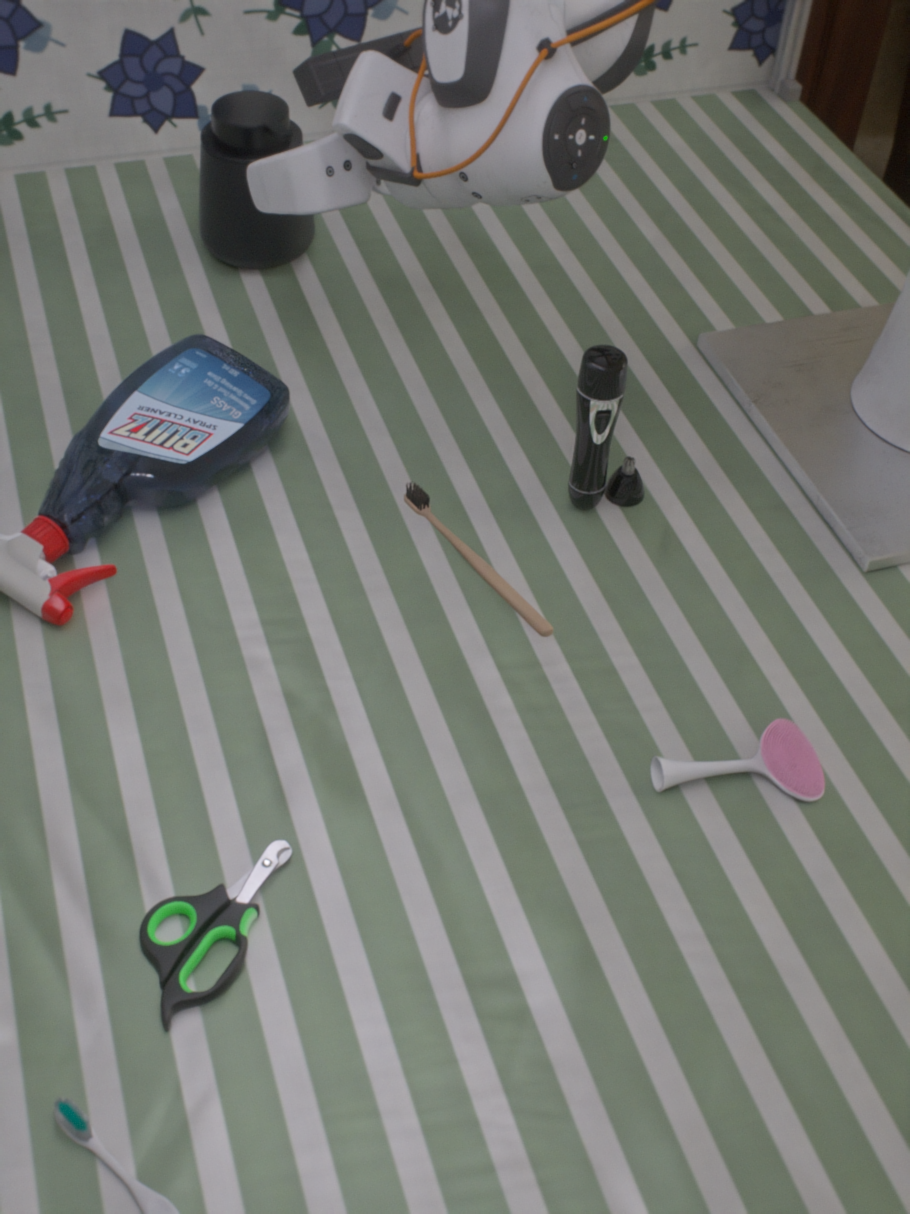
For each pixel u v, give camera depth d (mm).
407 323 1281
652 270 1358
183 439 1092
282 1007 810
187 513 1094
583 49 1043
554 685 988
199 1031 798
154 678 977
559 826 905
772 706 983
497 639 1016
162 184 1429
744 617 1042
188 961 817
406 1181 745
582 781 931
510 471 1145
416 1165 751
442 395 1210
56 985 814
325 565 1061
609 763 942
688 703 982
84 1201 731
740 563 1081
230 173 1255
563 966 836
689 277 1352
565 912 862
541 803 917
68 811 898
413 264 1348
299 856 881
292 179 1110
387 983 824
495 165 1019
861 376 1201
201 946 824
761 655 1016
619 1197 744
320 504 1108
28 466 1124
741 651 1018
